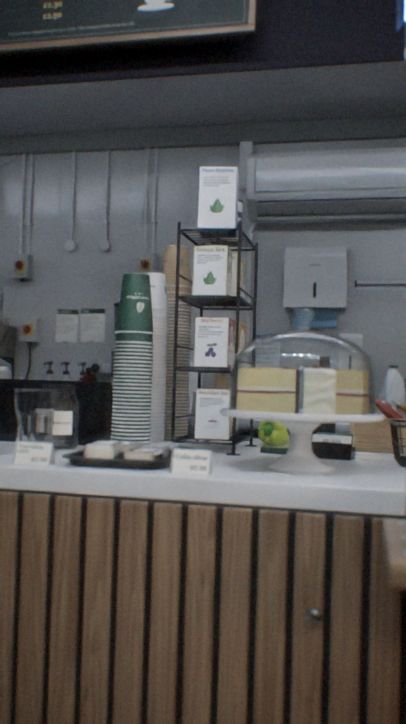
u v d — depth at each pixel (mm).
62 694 1189
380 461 1518
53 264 4185
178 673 1159
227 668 1130
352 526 1096
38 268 4205
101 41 1745
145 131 4047
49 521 1215
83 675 1183
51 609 1201
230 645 1131
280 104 3650
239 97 3577
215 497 1162
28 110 3838
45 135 4183
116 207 4110
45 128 4107
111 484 1202
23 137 4214
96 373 4058
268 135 3890
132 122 3969
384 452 1716
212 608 1140
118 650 1171
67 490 1219
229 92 3520
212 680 1146
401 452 1707
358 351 3679
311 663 1102
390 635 1077
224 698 1130
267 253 3907
